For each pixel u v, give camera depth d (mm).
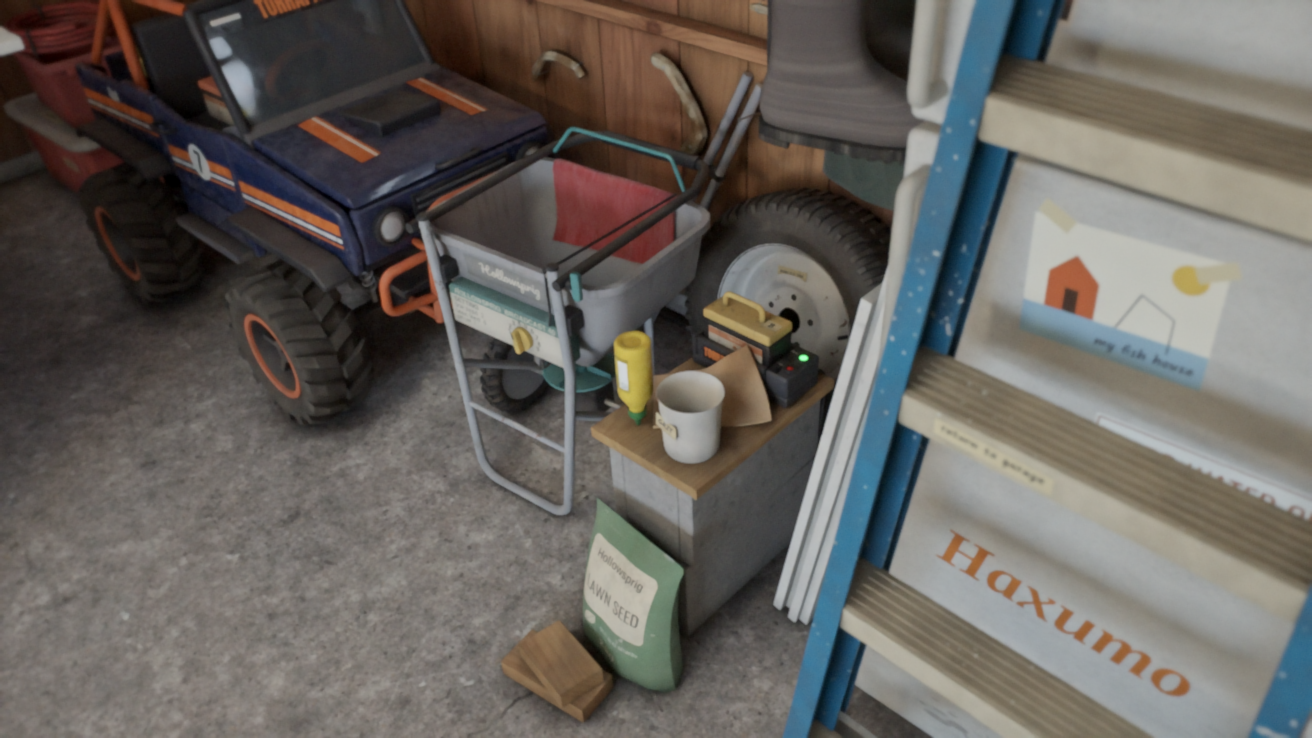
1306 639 855
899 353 1053
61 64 3190
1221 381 1057
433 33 3017
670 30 2301
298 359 2286
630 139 2240
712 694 1870
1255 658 1186
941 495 1414
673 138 2524
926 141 1166
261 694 1914
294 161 2260
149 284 2828
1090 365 1155
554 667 1840
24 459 2475
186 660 1983
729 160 2360
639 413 1817
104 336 2878
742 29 2218
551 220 2335
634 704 1861
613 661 1884
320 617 2052
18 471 2442
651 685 1862
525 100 2864
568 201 2277
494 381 2395
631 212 2177
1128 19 954
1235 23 895
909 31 1589
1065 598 1346
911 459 1185
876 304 1489
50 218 3451
